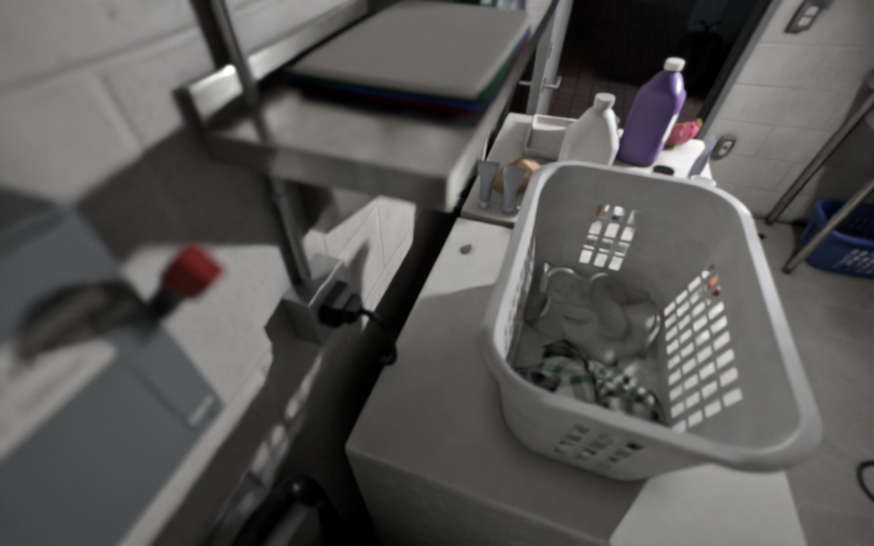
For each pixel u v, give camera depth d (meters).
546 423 0.574
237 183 0.454
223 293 0.477
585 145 1.071
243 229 0.482
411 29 0.541
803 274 2.376
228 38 0.379
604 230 0.916
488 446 0.712
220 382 0.511
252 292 0.527
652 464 0.562
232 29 0.375
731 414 0.578
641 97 1.229
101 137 0.312
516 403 0.584
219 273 0.249
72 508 0.268
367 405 0.764
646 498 0.657
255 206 0.492
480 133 0.402
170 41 0.344
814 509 1.540
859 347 2.033
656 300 0.919
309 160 0.367
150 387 0.298
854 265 2.360
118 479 0.294
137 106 0.331
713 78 4.421
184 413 0.337
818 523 1.511
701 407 0.645
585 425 0.533
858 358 1.990
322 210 0.581
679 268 0.862
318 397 0.806
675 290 0.862
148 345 0.287
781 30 2.107
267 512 0.582
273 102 0.428
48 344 0.227
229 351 0.513
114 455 0.285
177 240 0.397
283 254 0.572
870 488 1.597
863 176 2.428
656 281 0.917
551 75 2.155
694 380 0.804
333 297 0.623
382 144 0.367
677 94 1.180
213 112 0.386
